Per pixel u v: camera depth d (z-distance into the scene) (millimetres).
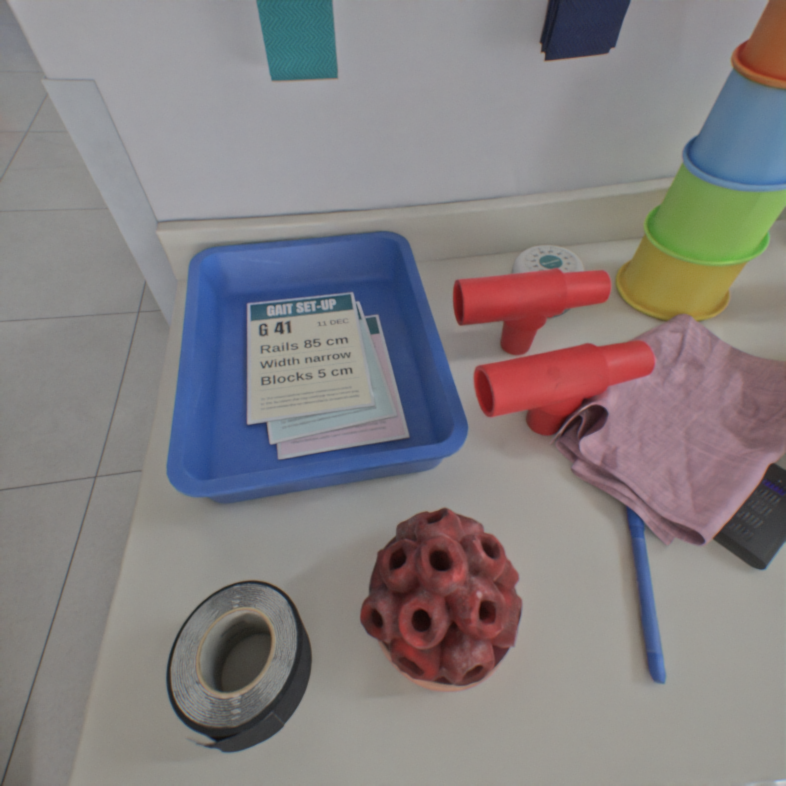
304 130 488
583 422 412
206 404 440
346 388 465
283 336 507
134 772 308
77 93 446
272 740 314
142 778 306
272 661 293
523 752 310
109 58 433
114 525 1253
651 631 341
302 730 316
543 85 489
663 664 331
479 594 293
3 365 1569
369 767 306
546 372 378
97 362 1575
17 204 2077
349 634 346
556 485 413
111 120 463
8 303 1733
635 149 552
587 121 521
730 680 335
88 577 1181
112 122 464
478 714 321
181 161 497
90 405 1475
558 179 564
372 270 566
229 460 425
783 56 372
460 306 470
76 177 2206
